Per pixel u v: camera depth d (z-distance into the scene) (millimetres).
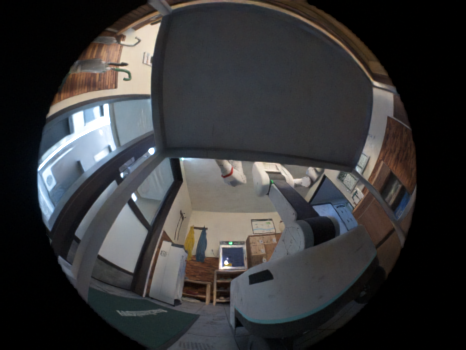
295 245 259
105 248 413
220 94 337
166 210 1546
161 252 1074
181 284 909
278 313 78
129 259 656
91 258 60
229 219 2820
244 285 198
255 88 321
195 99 344
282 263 159
